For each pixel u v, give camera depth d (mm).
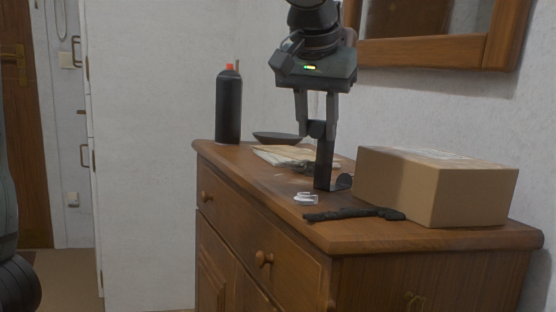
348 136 1317
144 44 2061
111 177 2220
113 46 2030
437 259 717
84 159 3092
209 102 2226
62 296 2599
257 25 1833
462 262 733
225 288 1196
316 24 692
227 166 1073
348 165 1171
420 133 1035
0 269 992
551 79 739
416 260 706
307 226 699
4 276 988
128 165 2223
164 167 2274
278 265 840
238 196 1034
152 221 2351
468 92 899
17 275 1013
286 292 814
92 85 2060
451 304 758
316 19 688
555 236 751
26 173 3010
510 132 816
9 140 2917
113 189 2242
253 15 1866
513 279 778
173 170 2291
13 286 997
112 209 2274
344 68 725
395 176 755
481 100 871
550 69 739
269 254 879
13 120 2879
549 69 741
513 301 796
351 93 1287
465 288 754
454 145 942
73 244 3254
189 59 2135
